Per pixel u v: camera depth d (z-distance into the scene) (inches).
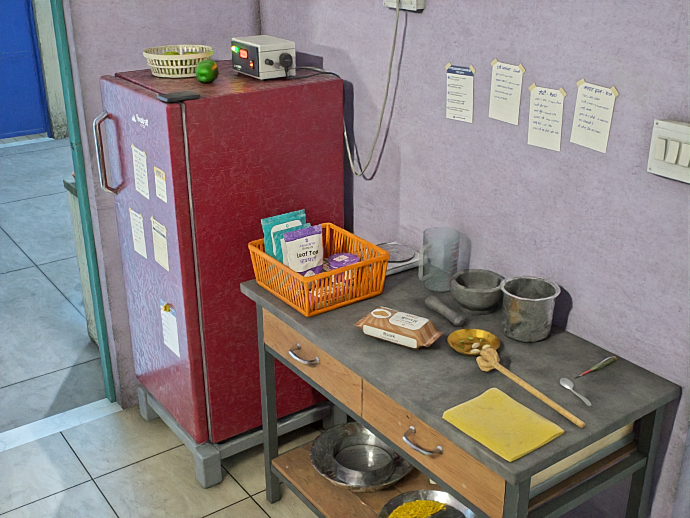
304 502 98.55
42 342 146.80
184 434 112.18
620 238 75.87
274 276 93.38
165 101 89.33
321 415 118.12
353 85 104.35
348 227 113.09
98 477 111.74
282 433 114.74
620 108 72.56
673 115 68.47
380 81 99.61
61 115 275.80
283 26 114.48
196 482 110.67
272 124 97.37
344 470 98.91
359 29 100.54
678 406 74.98
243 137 95.63
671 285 72.57
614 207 75.59
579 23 73.99
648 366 76.69
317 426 122.53
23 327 152.12
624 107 72.20
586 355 78.97
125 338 123.09
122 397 126.13
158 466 113.89
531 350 79.92
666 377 75.30
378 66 99.23
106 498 107.74
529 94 80.77
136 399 127.78
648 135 70.87
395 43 92.72
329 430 105.89
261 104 95.61
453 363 77.70
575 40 74.77
